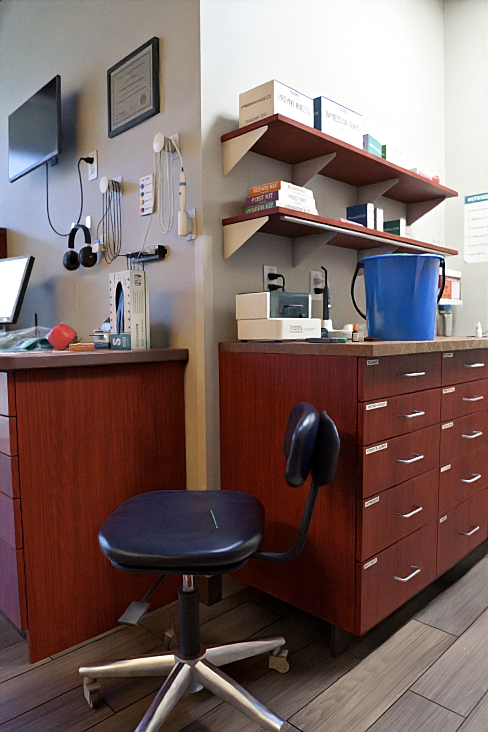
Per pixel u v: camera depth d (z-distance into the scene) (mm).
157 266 1804
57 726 1161
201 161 1607
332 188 2086
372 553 1369
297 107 1620
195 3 1588
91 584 1512
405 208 2508
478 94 2642
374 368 1334
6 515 1386
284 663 1342
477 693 1252
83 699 1254
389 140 2382
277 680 1325
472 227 2713
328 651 1447
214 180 1646
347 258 2178
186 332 1707
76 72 2158
